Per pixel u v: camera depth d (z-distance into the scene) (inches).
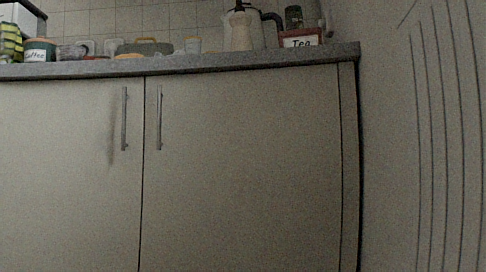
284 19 74.67
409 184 21.29
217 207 48.92
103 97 57.17
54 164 56.42
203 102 53.19
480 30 13.57
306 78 50.05
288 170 47.62
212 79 53.67
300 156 47.64
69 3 88.11
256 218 47.10
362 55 46.95
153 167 52.67
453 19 16.19
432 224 17.11
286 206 46.42
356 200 44.06
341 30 57.81
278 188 47.36
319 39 51.54
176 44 79.46
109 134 55.52
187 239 48.80
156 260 49.07
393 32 35.51
